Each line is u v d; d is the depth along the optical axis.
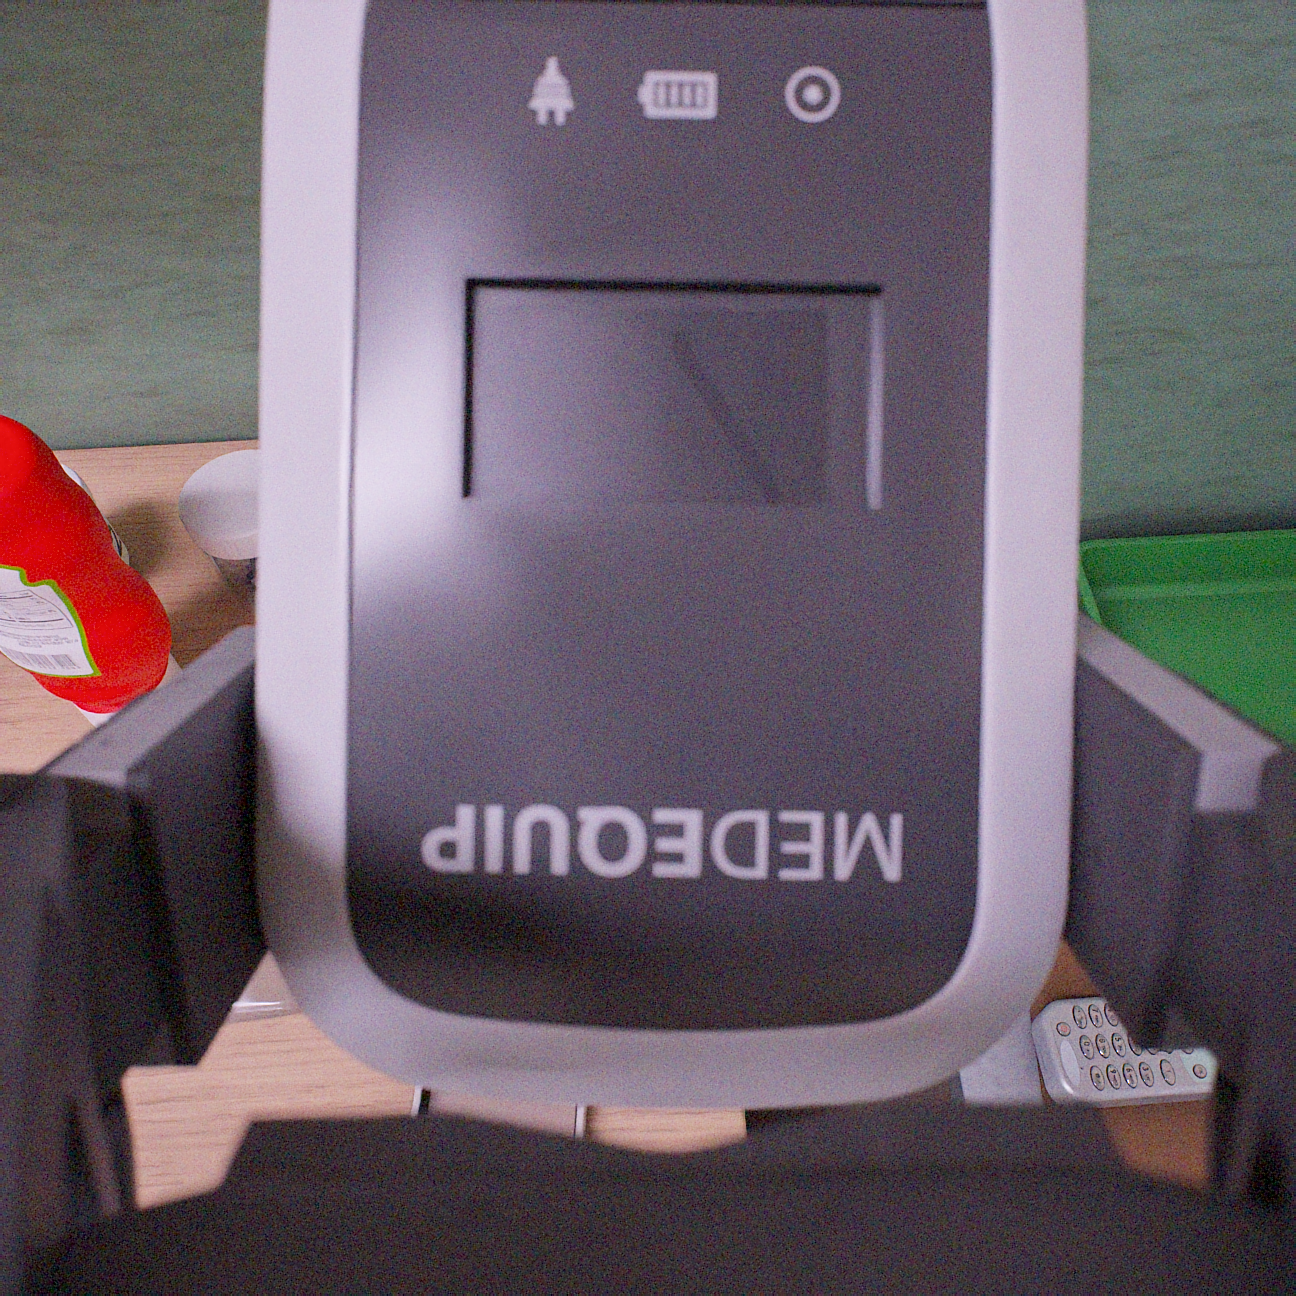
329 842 0.077
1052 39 0.078
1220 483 0.647
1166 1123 0.504
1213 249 0.509
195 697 0.079
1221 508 0.666
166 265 0.493
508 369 0.078
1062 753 0.080
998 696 0.077
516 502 0.076
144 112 0.434
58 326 0.518
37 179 0.456
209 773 0.075
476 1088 0.081
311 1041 0.395
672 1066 0.078
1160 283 0.524
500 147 0.076
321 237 0.077
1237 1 0.416
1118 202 0.486
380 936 0.077
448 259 0.076
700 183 0.076
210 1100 0.385
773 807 0.077
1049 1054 0.504
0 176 0.454
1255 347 0.560
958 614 0.076
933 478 0.076
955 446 0.076
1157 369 0.570
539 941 0.077
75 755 0.069
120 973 0.065
